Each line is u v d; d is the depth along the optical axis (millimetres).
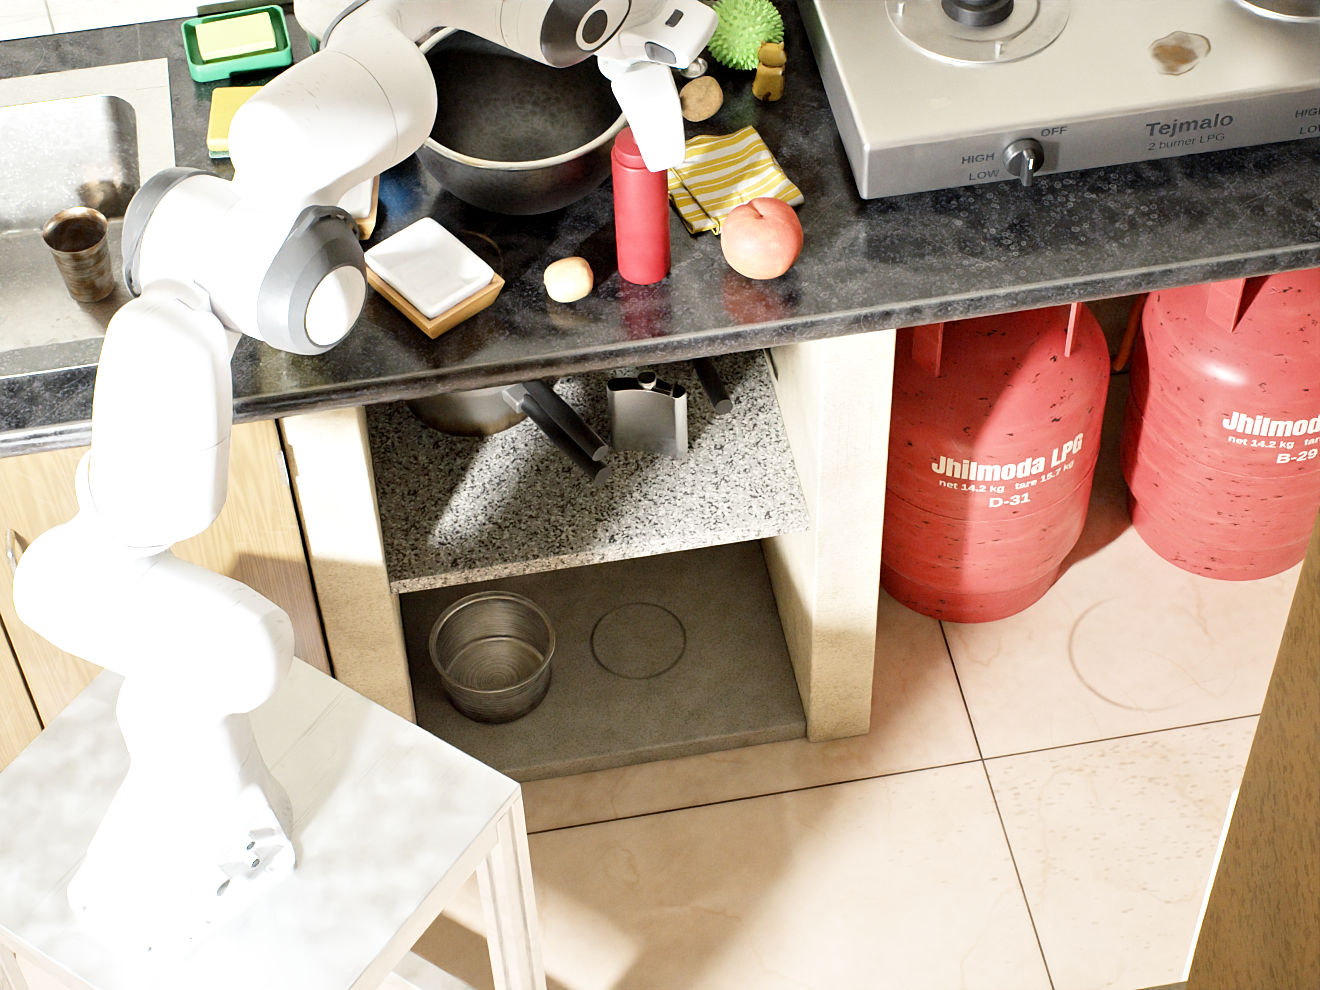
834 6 2697
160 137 2727
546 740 3179
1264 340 3046
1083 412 3043
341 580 2783
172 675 2064
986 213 2631
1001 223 2621
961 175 2612
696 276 2579
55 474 2544
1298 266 2605
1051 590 3360
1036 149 2582
